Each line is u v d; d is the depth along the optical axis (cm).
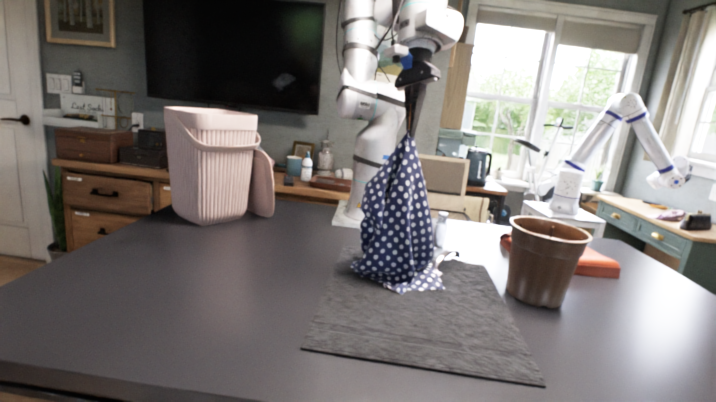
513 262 82.1
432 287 81.2
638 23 337.4
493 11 344.0
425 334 64.7
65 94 225.8
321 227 113.7
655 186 252.2
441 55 210.8
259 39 195.9
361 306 71.4
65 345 52.4
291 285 77.1
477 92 367.4
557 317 75.9
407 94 82.0
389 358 57.5
